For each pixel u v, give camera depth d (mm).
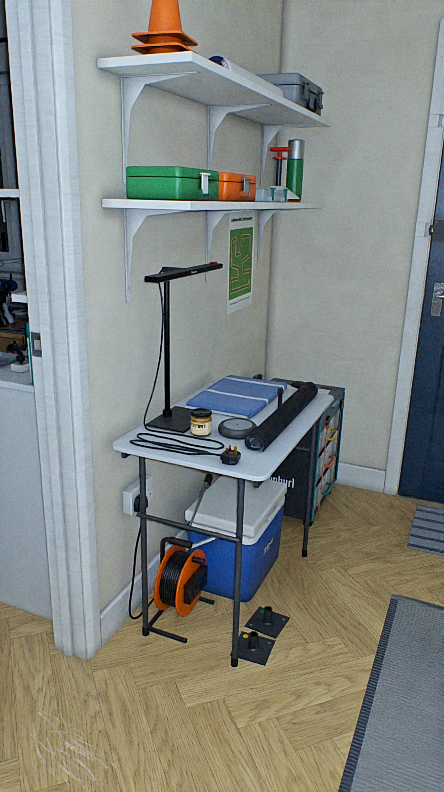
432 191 2553
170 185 1547
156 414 2081
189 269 1807
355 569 2393
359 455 3037
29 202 1489
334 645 1979
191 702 1741
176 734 1635
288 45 2632
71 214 1484
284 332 3017
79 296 1563
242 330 2723
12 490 1955
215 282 2371
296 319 2972
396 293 2741
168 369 1938
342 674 1858
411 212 2619
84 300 1607
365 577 2343
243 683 1814
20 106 1422
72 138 1445
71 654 1892
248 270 2678
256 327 2889
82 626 1850
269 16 2470
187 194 1582
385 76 2512
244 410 2026
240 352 2741
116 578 1993
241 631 2033
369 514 2817
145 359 1954
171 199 1559
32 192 1462
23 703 1721
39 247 1500
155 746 1597
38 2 1329
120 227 1710
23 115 1426
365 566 2414
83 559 1778
